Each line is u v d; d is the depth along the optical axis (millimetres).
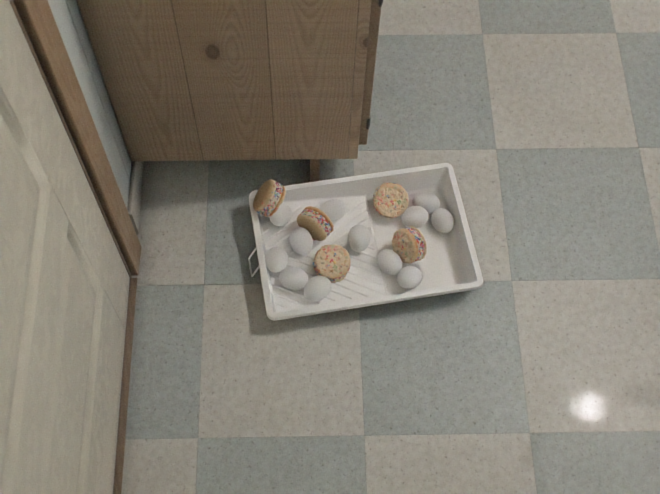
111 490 1637
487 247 1880
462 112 2023
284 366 1767
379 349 1783
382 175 1879
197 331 1797
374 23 1520
